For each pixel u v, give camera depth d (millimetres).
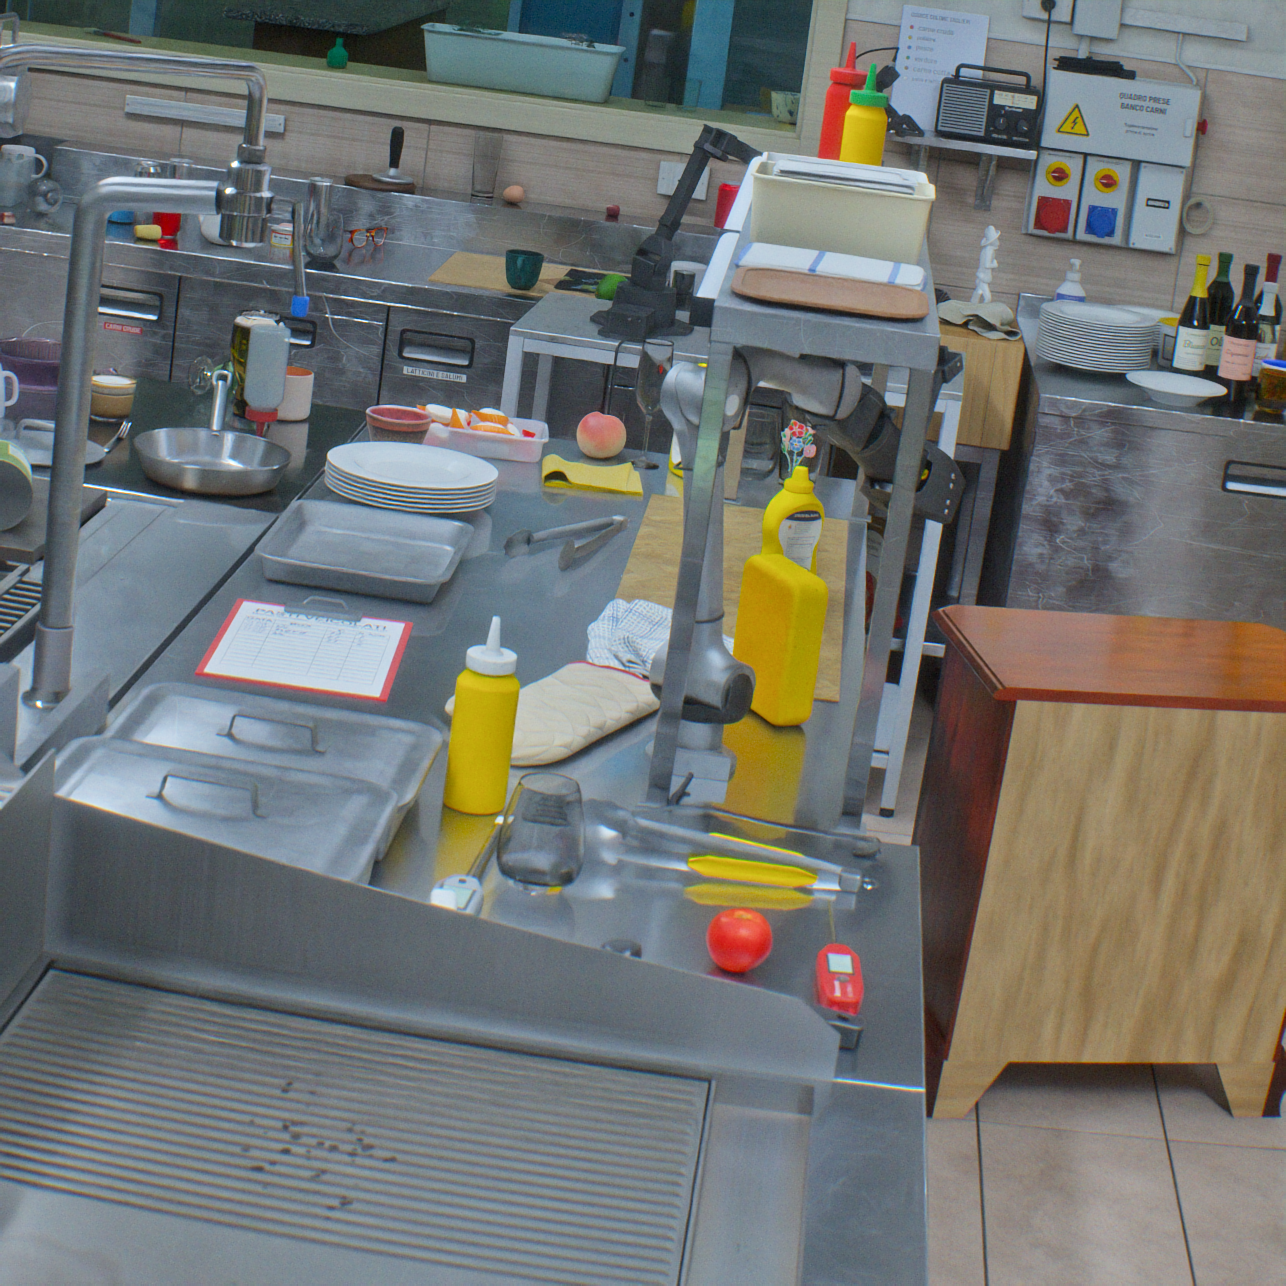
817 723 3182
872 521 6151
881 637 2789
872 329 2750
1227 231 6304
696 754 2942
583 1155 1991
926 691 6164
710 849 2652
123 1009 2154
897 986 2374
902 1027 2283
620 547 3888
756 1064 2166
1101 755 3877
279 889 2196
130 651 3124
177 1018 2149
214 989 2204
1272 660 4111
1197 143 6290
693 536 2800
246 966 2209
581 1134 2027
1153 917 3929
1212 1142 3911
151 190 2805
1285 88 6246
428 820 2669
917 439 2759
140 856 2208
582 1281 1793
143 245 5909
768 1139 2101
